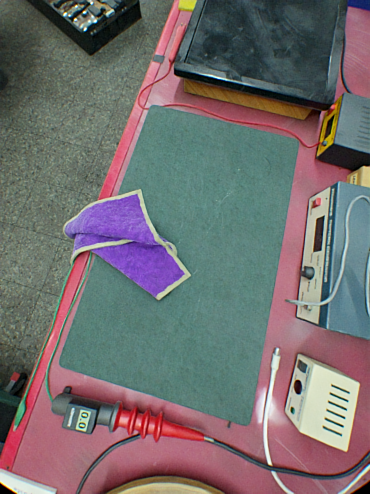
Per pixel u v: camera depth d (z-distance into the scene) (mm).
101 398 384
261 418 379
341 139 429
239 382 384
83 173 1347
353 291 337
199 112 520
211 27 481
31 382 385
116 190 473
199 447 369
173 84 538
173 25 581
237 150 485
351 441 373
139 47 1575
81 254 441
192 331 402
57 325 410
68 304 419
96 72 1522
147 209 453
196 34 476
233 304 413
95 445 368
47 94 1477
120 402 367
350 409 336
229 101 523
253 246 438
